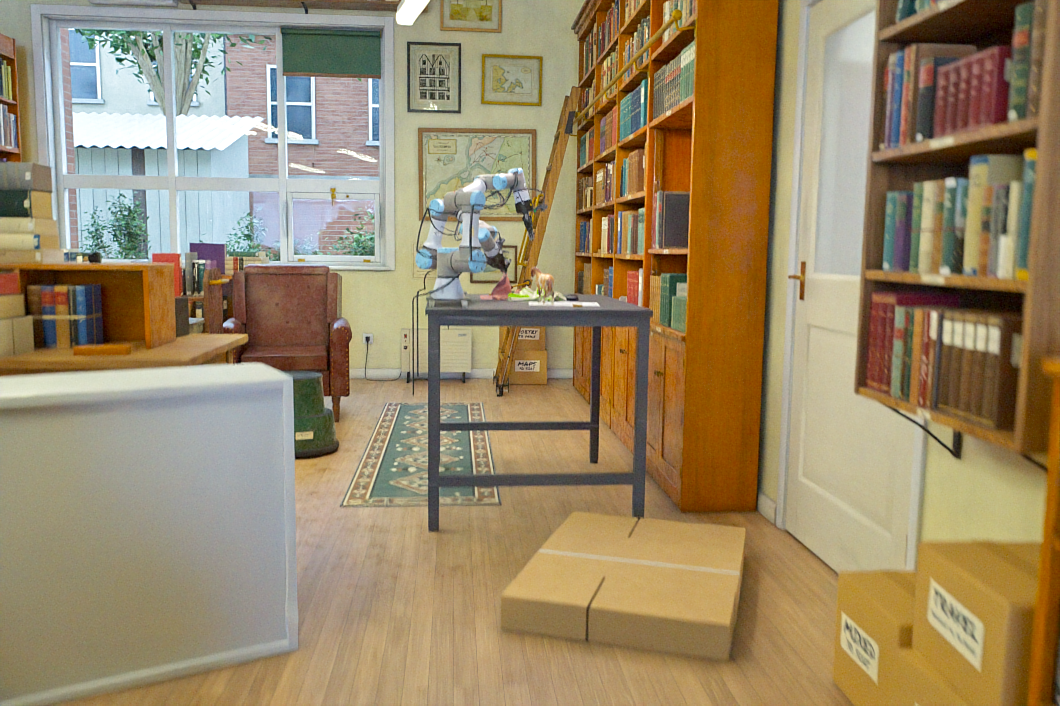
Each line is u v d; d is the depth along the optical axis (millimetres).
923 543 1843
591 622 2498
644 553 2941
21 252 2923
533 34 7245
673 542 3057
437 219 3928
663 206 4277
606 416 5618
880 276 2206
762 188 3617
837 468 3059
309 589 2861
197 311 6812
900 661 1866
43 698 2115
